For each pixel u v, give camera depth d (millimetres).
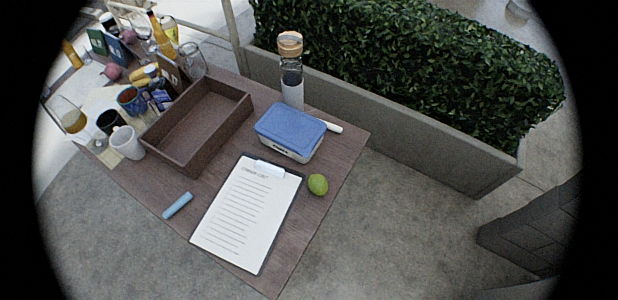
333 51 1300
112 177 733
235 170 745
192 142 791
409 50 1077
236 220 668
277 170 734
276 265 616
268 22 1374
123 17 2504
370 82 1342
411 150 1433
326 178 740
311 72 1385
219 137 753
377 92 1367
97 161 762
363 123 1474
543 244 993
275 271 609
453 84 1079
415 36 988
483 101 1044
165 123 777
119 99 796
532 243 1036
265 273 606
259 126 735
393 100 1338
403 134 1369
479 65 912
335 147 796
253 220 669
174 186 721
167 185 723
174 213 680
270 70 1544
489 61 887
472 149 1180
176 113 803
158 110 870
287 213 681
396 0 1125
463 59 975
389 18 1011
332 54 1311
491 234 1200
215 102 879
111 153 776
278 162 766
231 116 763
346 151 789
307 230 661
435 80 1121
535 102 880
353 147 797
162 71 883
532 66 852
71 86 955
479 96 1054
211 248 630
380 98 1289
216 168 753
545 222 891
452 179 1429
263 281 597
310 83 1447
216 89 879
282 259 624
